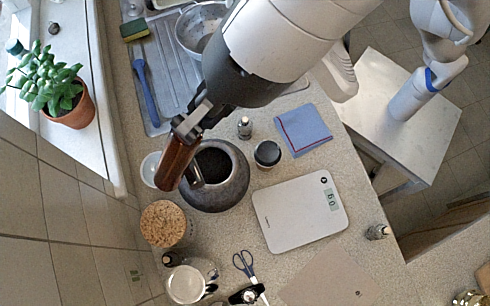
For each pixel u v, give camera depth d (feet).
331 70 0.720
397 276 2.292
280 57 0.604
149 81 2.937
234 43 0.635
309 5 0.489
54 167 1.253
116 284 1.450
